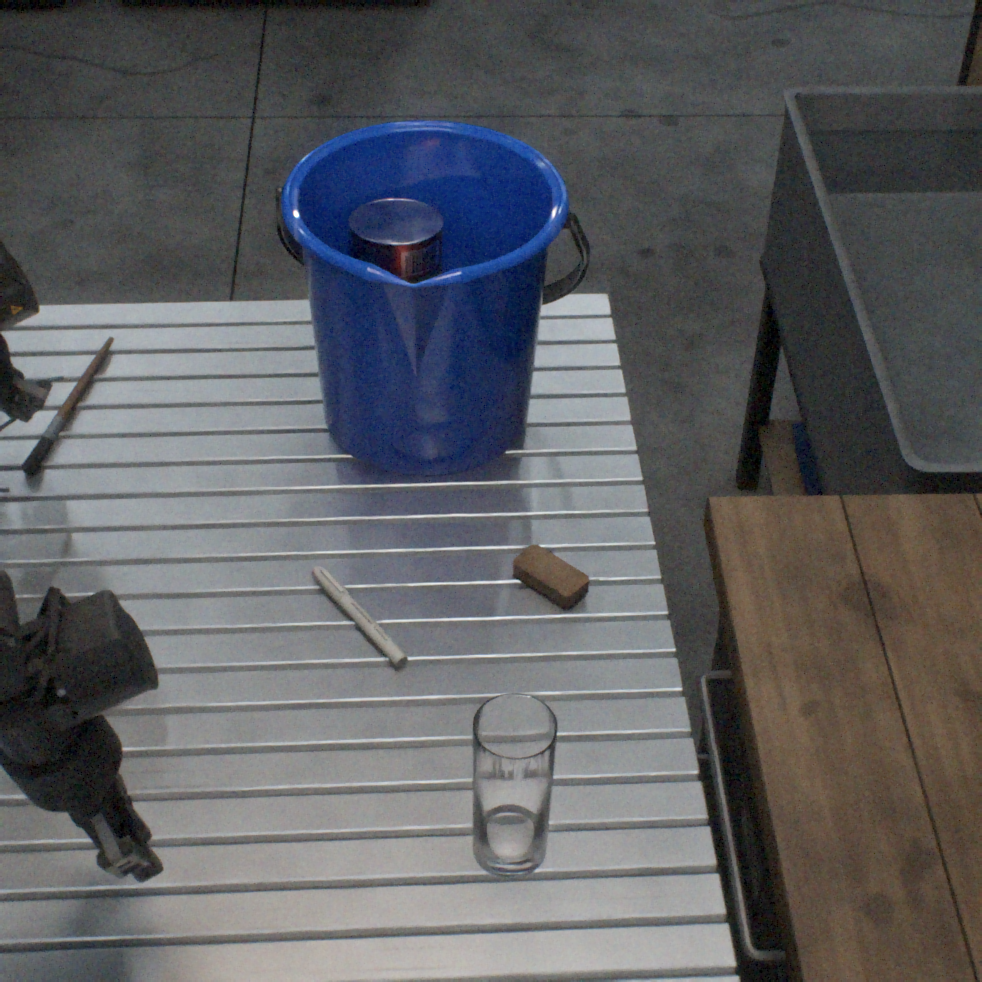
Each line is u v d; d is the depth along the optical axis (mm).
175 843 1409
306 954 1324
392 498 1710
